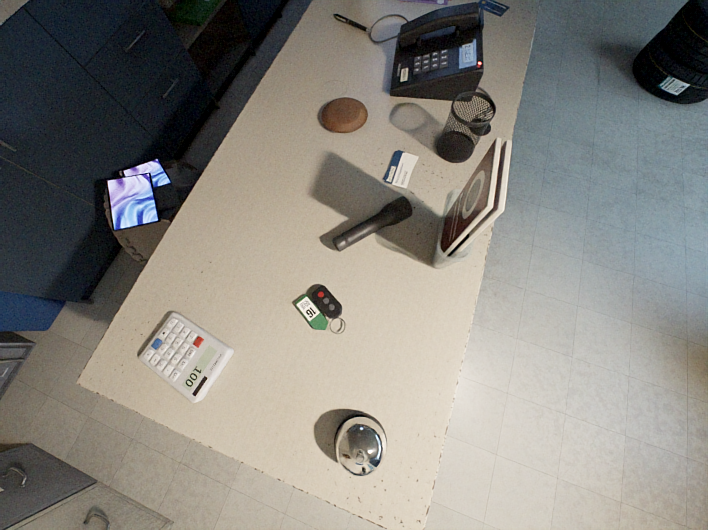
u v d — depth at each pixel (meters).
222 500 1.147
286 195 0.505
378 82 0.587
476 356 1.292
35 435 1.251
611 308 1.338
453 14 0.513
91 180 1.236
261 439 0.380
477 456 1.164
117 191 0.950
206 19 1.546
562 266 1.415
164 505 1.147
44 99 0.993
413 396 0.390
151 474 1.186
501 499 1.112
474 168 0.508
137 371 0.415
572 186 1.563
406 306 0.432
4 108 0.903
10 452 1.148
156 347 0.410
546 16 2.041
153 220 0.938
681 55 1.554
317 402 0.393
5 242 1.018
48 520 0.934
